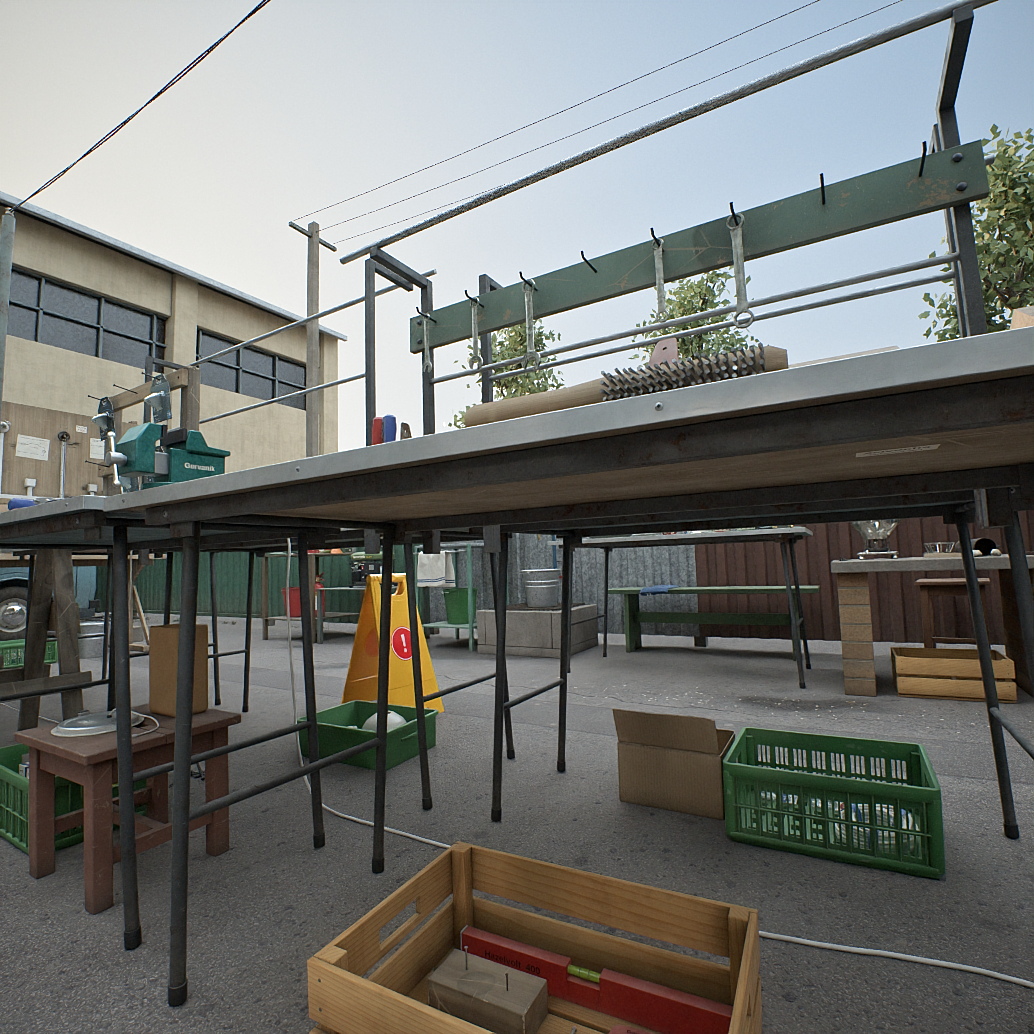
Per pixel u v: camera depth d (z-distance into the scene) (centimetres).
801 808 112.9
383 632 114.1
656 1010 69.7
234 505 69.3
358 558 464.1
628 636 374.3
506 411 47.2
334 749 178.7
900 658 230.9
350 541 223.2
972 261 74.3
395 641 229.6
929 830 101.6
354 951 68.6
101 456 450.5
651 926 75.2
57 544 169.4
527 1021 68.3
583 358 116.2
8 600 506.2
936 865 100.4
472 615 404.1
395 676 223.5
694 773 133.5
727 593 341.9
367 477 57.5
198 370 168.7
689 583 391.8
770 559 366.1
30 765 113.0
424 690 233.3
